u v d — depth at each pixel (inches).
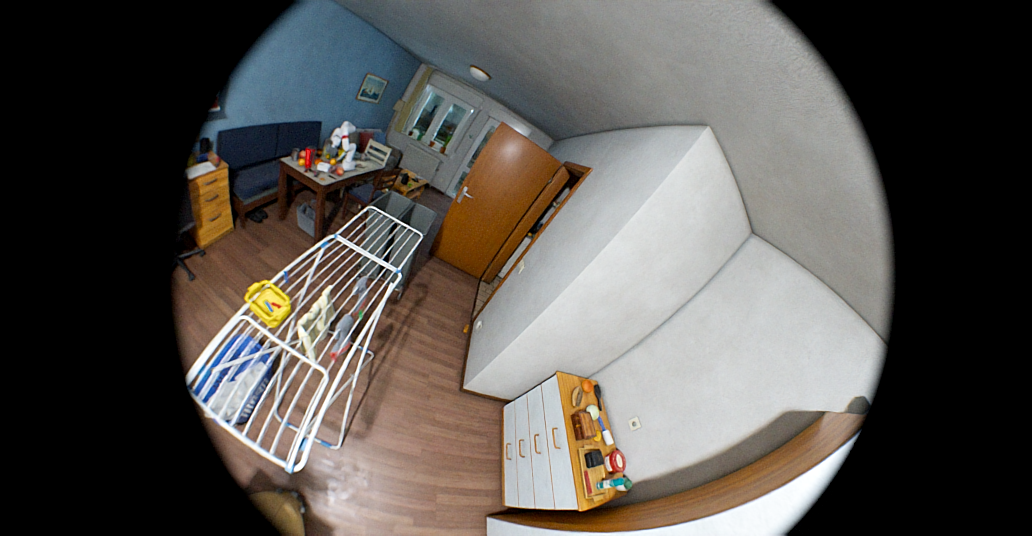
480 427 57.03
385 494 25.62
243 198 28.17
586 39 22.37
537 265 57.98
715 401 28.96
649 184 31.69
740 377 26.85
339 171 54.30
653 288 42.33
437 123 141.04
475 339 75.42
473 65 68.36
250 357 13.15
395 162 135.41
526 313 49.66
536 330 46.71
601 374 60.03
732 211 31.93
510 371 56.92
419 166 153.40
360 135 92.64
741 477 12.82
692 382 35.76
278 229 46.89
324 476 19.23
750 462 15.68
